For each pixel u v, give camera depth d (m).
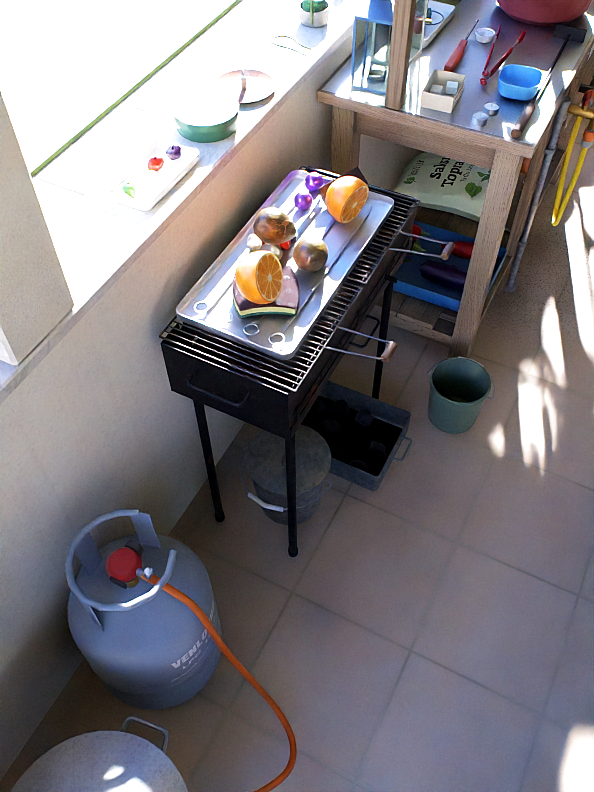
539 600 1.908
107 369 1.448
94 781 1.285
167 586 1.381
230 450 2.209
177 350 1.432
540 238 2.761
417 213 2.629
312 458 1.920
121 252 1.368
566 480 2.124
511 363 2.394
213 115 1.561
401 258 1.762
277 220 1.489
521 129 1.688
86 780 1.286
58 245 1.383
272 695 1.777
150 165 1.489
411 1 1.578
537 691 1.771
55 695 1.769
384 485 2.126
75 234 1.401
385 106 1.788
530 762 1.677
